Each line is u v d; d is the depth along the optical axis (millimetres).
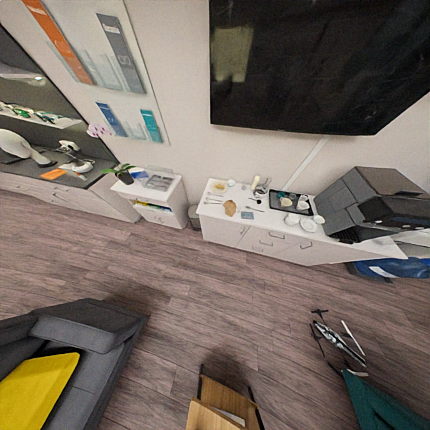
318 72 528
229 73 580
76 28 661
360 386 902
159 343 1157
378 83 531
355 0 431
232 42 517
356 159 807
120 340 836
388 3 432
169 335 1185
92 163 1361
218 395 913
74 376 810
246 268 1539
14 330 763
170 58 637
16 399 731
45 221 1922
